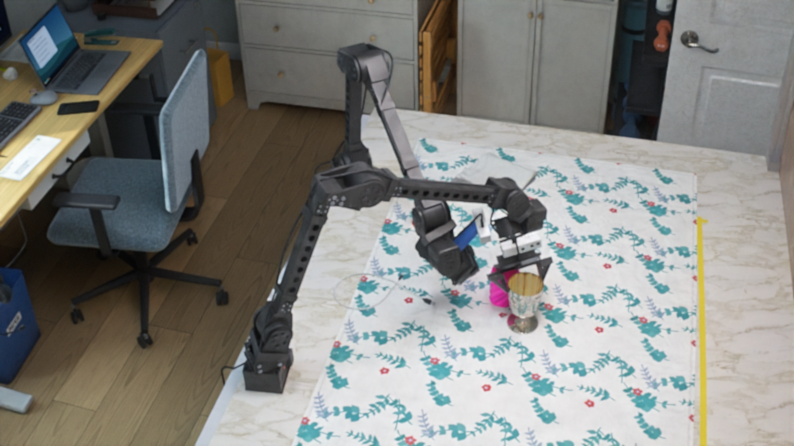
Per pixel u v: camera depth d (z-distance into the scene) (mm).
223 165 4245
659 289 2383
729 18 3142
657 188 2720
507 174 2753
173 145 2905
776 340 2226
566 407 2088
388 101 2223
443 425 2058
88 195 2978
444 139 2937
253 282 3629
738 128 3377
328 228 2606
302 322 2320
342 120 4516
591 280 2418
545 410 2083
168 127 2843
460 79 4247
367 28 4178
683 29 3203
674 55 3272
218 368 3277
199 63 3078
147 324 3321
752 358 2183
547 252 2508
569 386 2137
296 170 4203
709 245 2515
